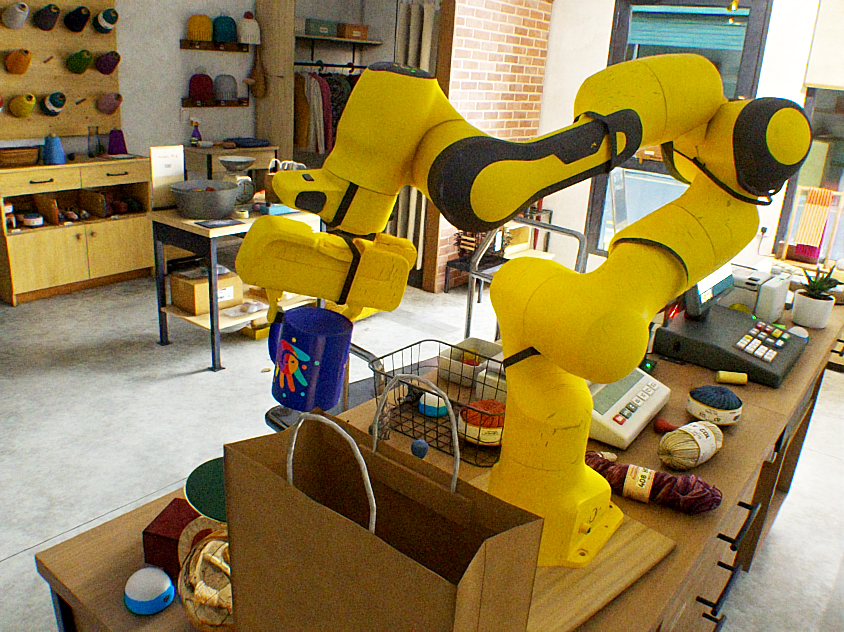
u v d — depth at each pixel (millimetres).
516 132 5280
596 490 954
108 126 4709
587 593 867
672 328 1680
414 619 498
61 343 3708
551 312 796
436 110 747
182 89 5112
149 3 4720
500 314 899
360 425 1269
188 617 722
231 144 5232
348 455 673
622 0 4891
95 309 4230
